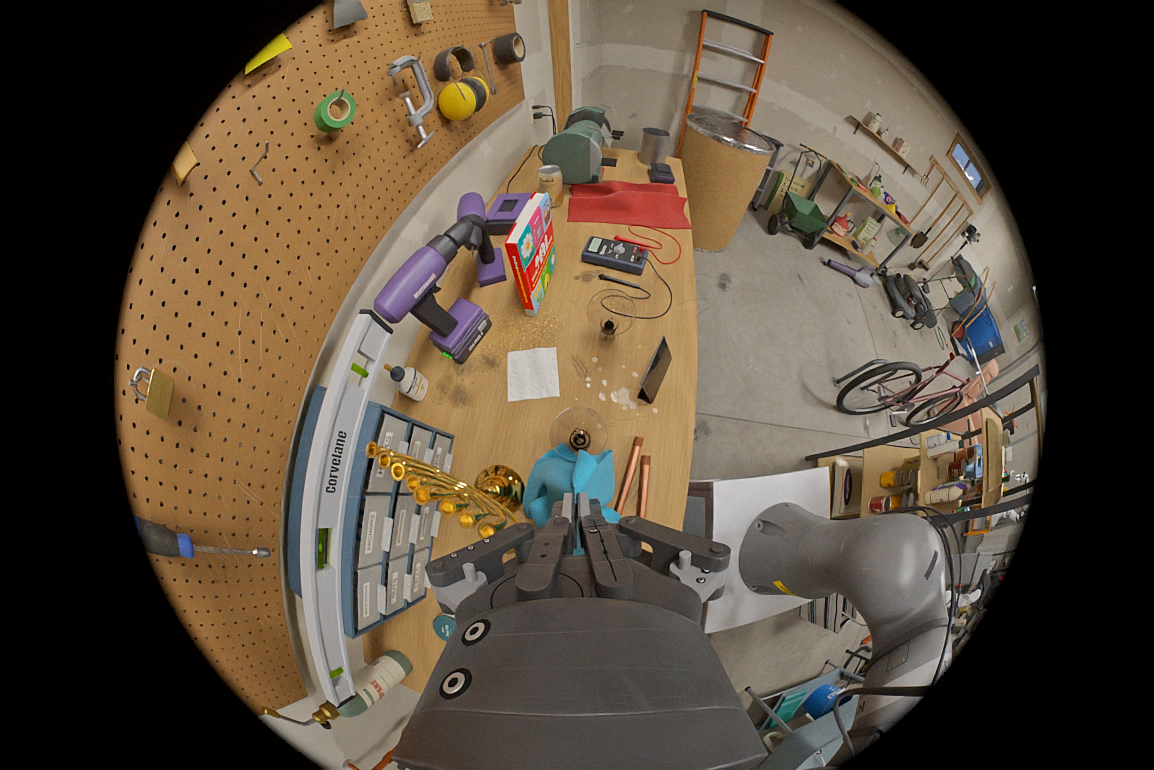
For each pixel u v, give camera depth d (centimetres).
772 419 139.5
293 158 13.7
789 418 139.2
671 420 50.6
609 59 111.4
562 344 56.2
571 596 7.8
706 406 143.3
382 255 41.3
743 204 137.8
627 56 106.4
